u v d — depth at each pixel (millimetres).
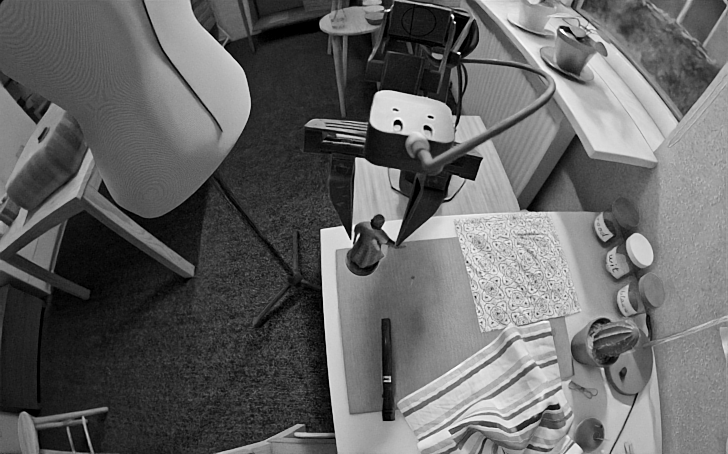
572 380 509
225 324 1290
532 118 751
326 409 1198
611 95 483
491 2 612
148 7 159
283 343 1272
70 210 604
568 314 542
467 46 211
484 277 558
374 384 505
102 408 1091
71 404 1109
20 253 961
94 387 1160
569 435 479
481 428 409
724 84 189
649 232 509
